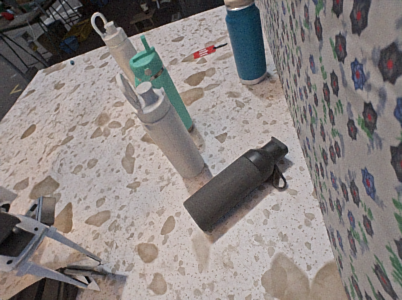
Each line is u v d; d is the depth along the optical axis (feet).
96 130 2.735
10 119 3.696
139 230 1.784
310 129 1.319
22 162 2.849
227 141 2.023
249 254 1.446
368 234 0.730
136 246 1.714
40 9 9.898
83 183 2.280
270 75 2.349
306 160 1.641
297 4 1.044
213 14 3.573
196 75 2.760
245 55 2.093
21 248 1.285
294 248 1.386
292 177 1.649
